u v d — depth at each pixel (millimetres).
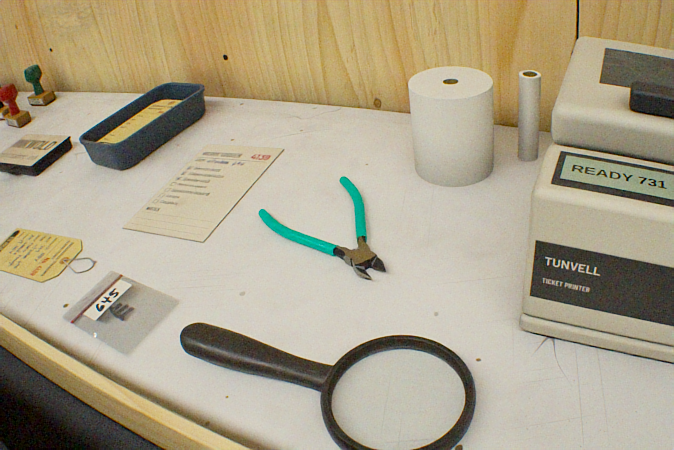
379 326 347
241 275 405
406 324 345
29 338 295
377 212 445
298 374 308
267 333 355
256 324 363
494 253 387
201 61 677
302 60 606
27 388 306
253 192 495
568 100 292
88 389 273
